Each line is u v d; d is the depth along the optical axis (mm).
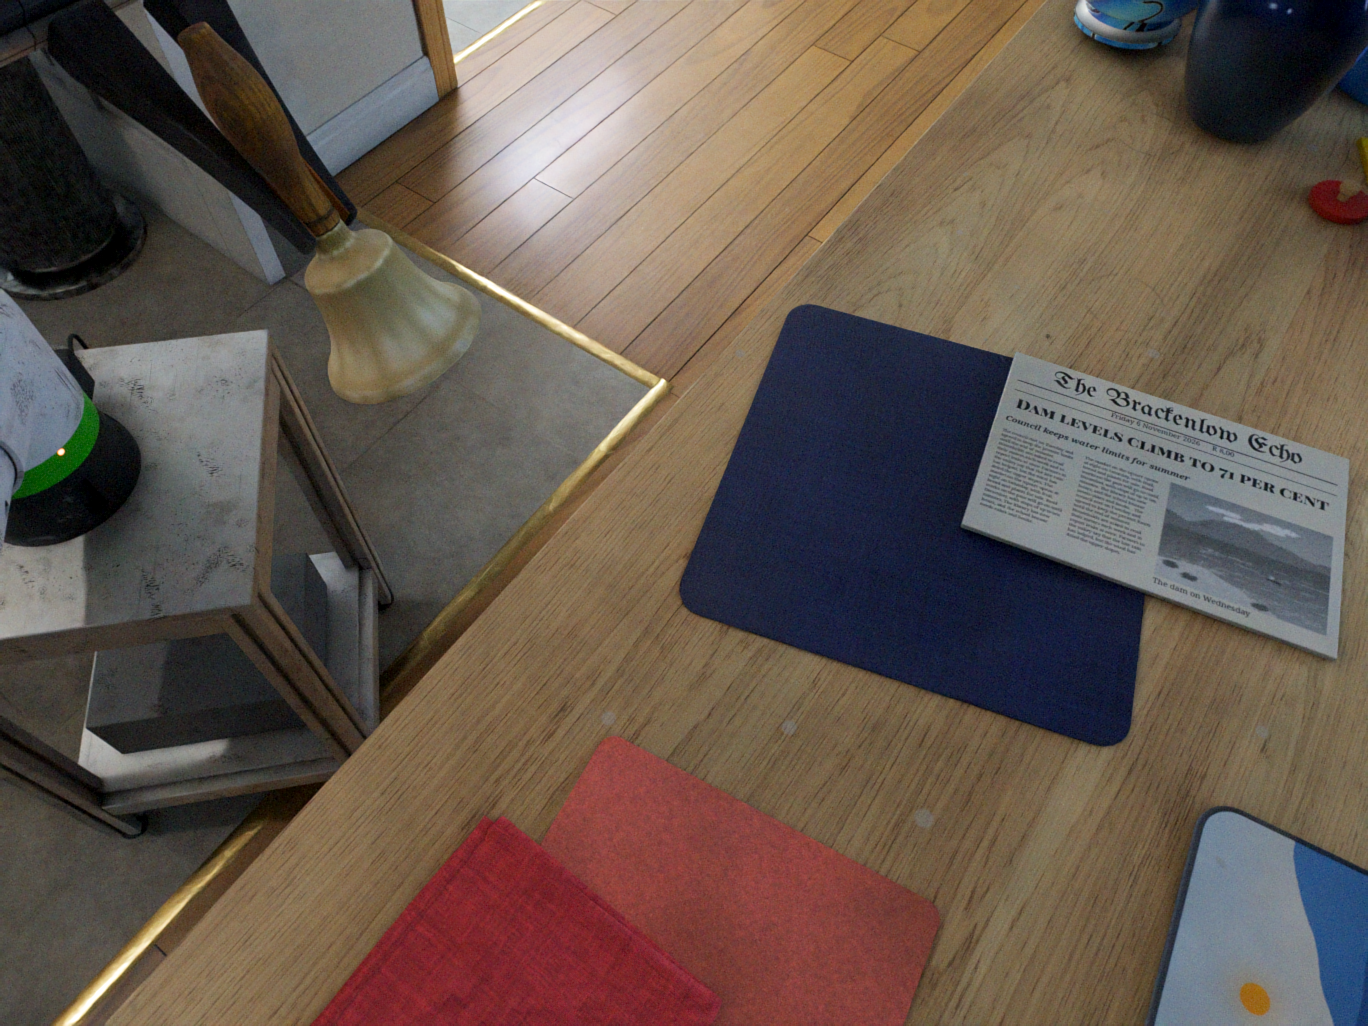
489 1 2510
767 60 2403
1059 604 762
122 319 1904
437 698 711
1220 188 1032
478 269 1999
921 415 858
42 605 901
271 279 1940
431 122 2246
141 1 1458
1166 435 845
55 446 874
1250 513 805
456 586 1611
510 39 2424
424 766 684
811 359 890
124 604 904
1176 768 696
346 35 2000
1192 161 1055
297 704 1108
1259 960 626
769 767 689
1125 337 916
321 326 1906
